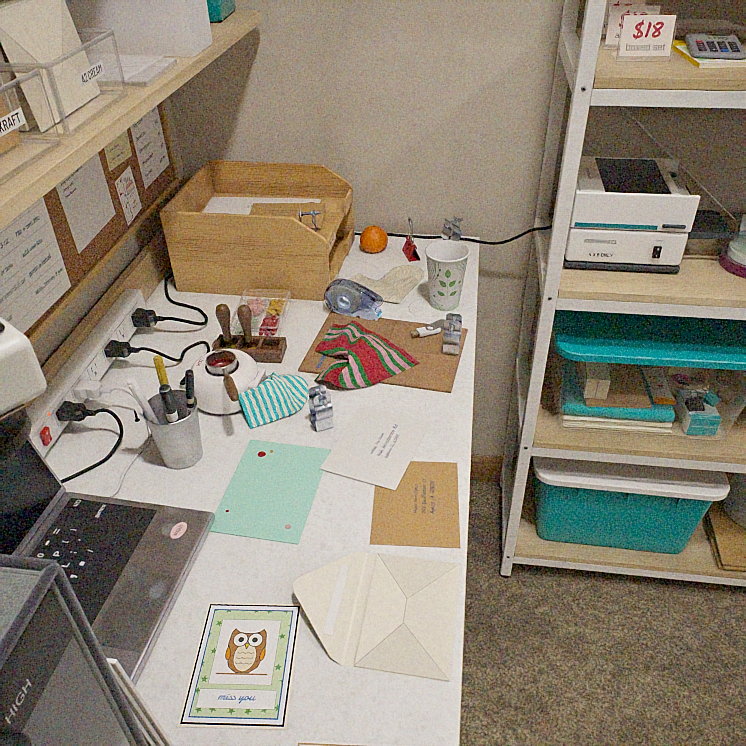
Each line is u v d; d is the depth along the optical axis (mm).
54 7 770
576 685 1482
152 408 941
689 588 1666
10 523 817
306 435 1006
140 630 744
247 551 844
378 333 1200
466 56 1293
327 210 1382
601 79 980
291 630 756
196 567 827
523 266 1542
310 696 699
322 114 1398
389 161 1438
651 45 1028
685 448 1392
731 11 1190
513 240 1507
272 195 1447
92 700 418
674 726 1410
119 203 1228
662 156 1354
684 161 1354
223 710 688
